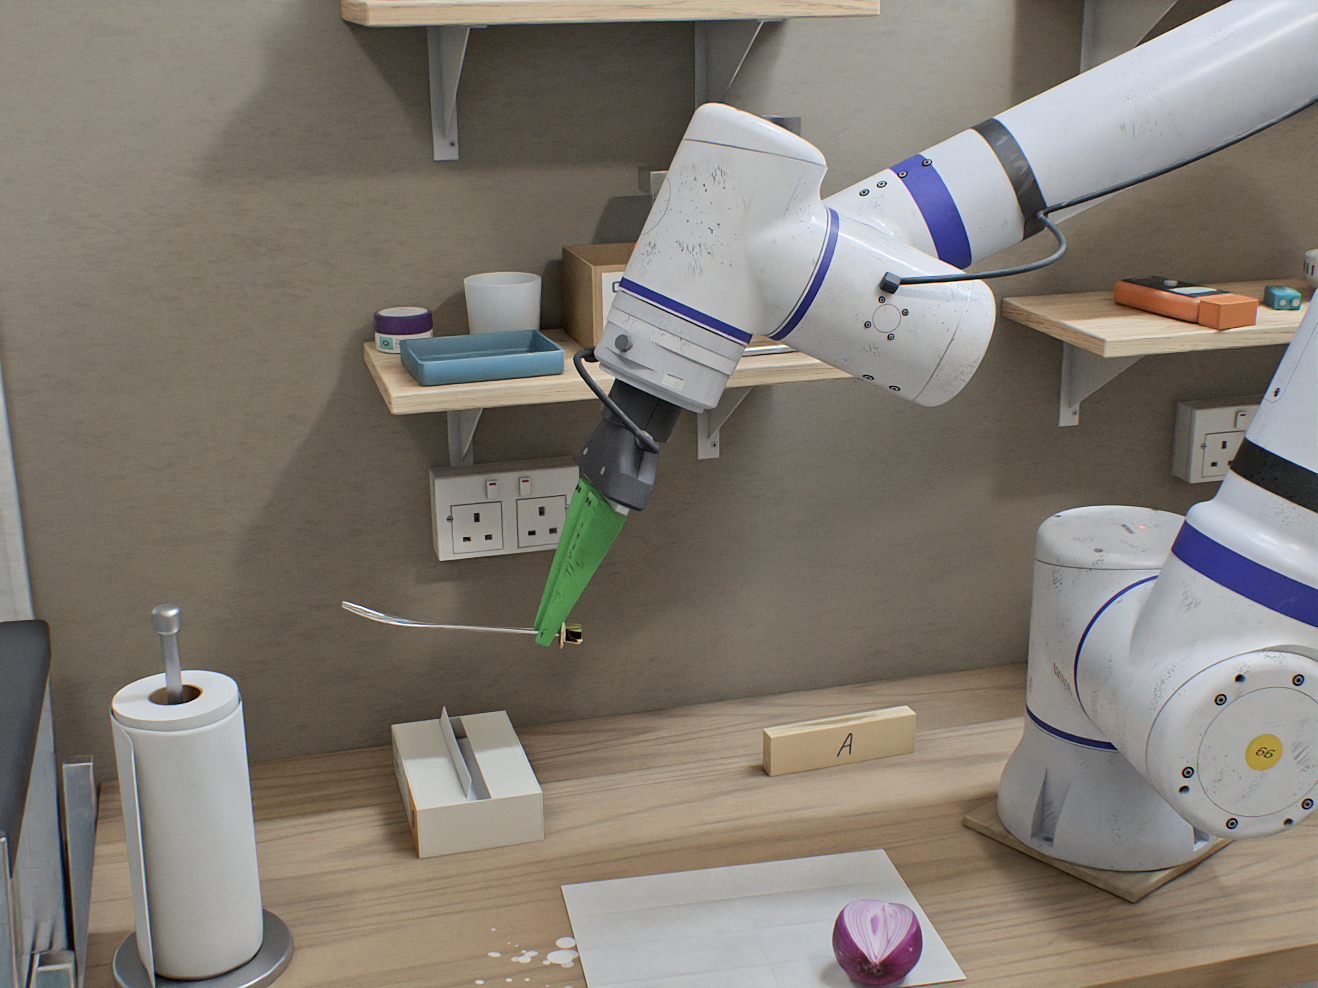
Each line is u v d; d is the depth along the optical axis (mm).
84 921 1623
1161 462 1910
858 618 1860
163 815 1275
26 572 1581
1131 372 1865
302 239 1577
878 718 1692
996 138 1286
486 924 1416
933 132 1718
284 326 1596
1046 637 1464
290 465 1636
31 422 1558
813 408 1771
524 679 1771
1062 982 1325
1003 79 1722
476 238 1621
